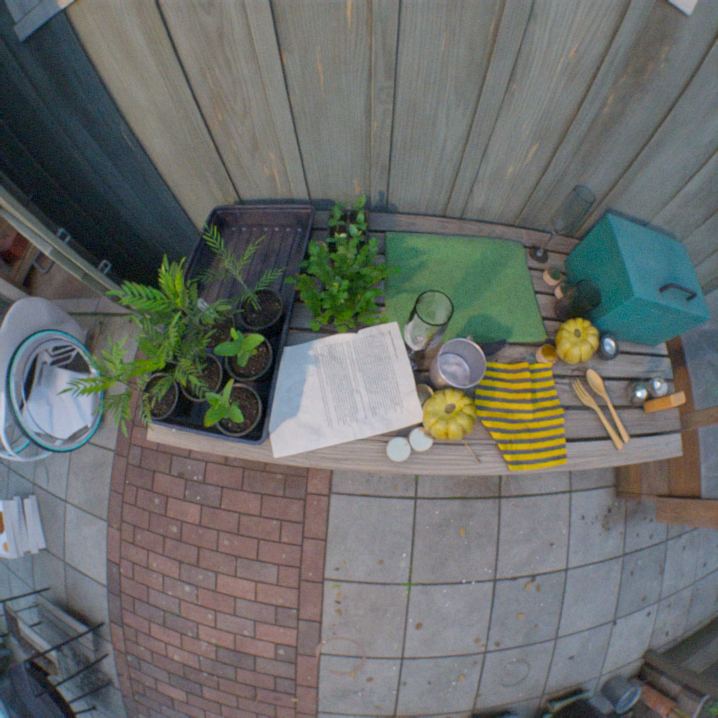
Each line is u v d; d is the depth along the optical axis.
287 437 0.519
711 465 0.713
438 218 0.693
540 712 0.724
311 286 0.527
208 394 0.418
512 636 0.937
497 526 1.135
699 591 0.839
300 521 1.159
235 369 0.488
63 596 0.892
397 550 1.114
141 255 0.933
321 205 0.724
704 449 0.738
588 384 0.547
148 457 1.231
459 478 1.217
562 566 1.045
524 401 0.517
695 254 0.629
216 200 0.700
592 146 0.445
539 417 0.523
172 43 0.298
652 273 0.427
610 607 0.928
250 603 1.015
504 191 0.620
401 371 0.555
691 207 0.481
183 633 0.931
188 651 0.892
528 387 0.520
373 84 0.409
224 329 0.515
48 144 0.410
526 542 1.102
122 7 0.201
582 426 0.517
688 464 0.754
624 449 0.495
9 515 0.831
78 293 1.577
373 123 0.488
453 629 0.972
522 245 0.654
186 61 0.340
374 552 1.112
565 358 0.529
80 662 0.724
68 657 0.716
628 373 0.553
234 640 0.940
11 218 0.451
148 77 0.350
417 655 0.930
